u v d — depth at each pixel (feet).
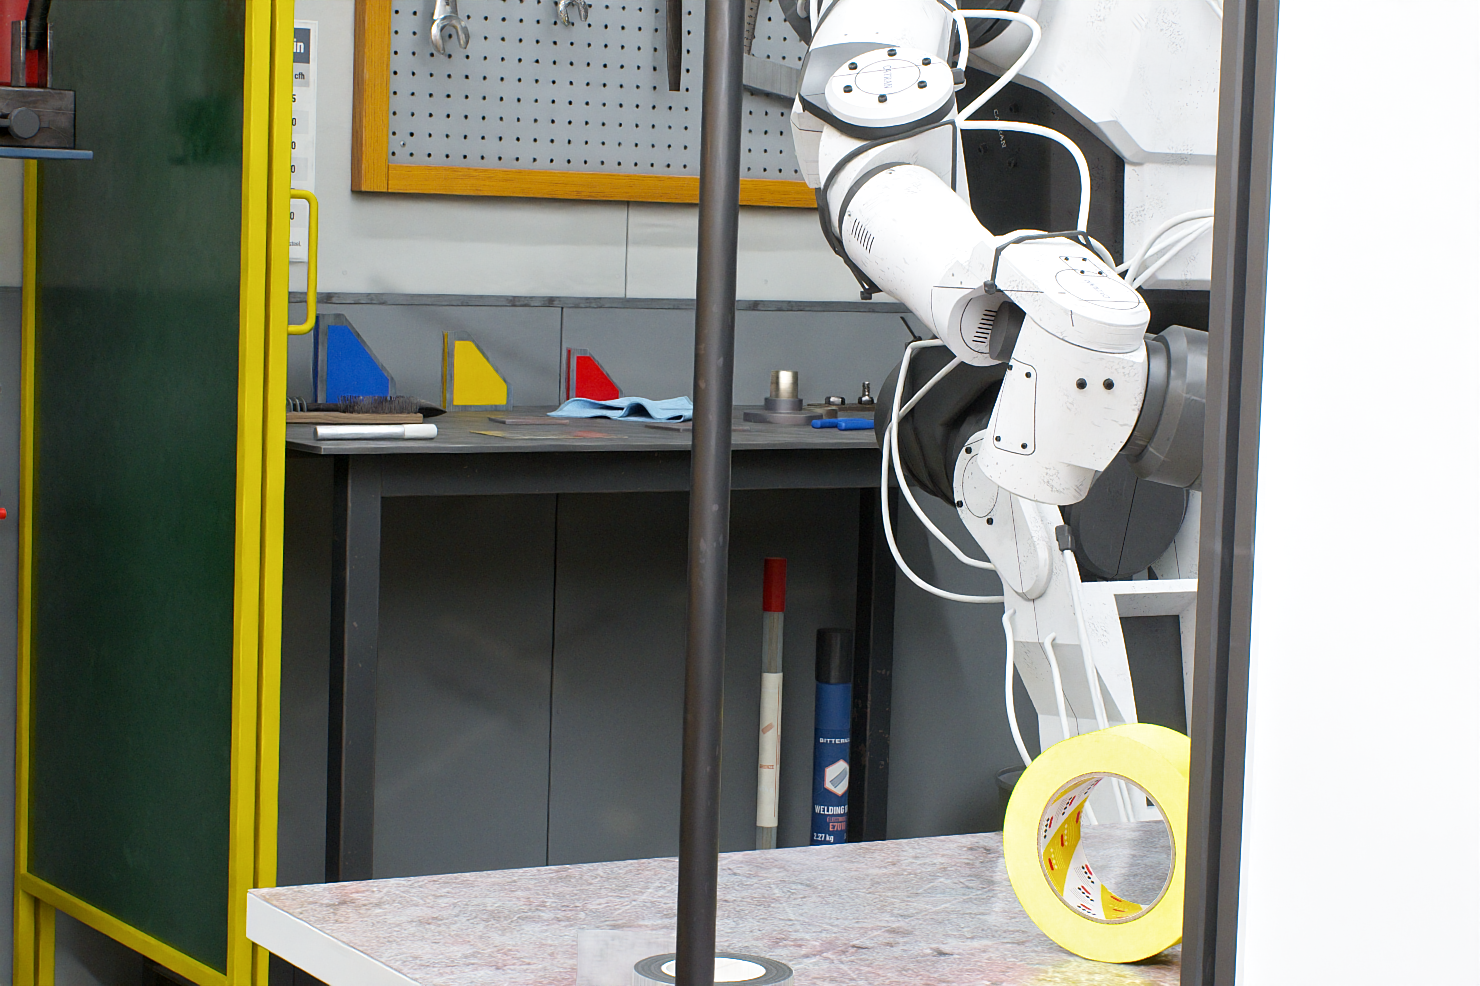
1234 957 3.498
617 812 14.446
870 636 14.666
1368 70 3.452
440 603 13.877
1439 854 3.600
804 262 14.724
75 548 12.332
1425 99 3.494
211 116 11.177
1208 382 3.521
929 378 8.176
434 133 13.583
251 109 10.827
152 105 11.618
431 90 13.558
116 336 11.946
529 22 13.778
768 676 14.107
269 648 11.032
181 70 11.391
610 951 5.384
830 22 6.831
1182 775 5.594
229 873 11.088
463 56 13.625
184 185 11.386
